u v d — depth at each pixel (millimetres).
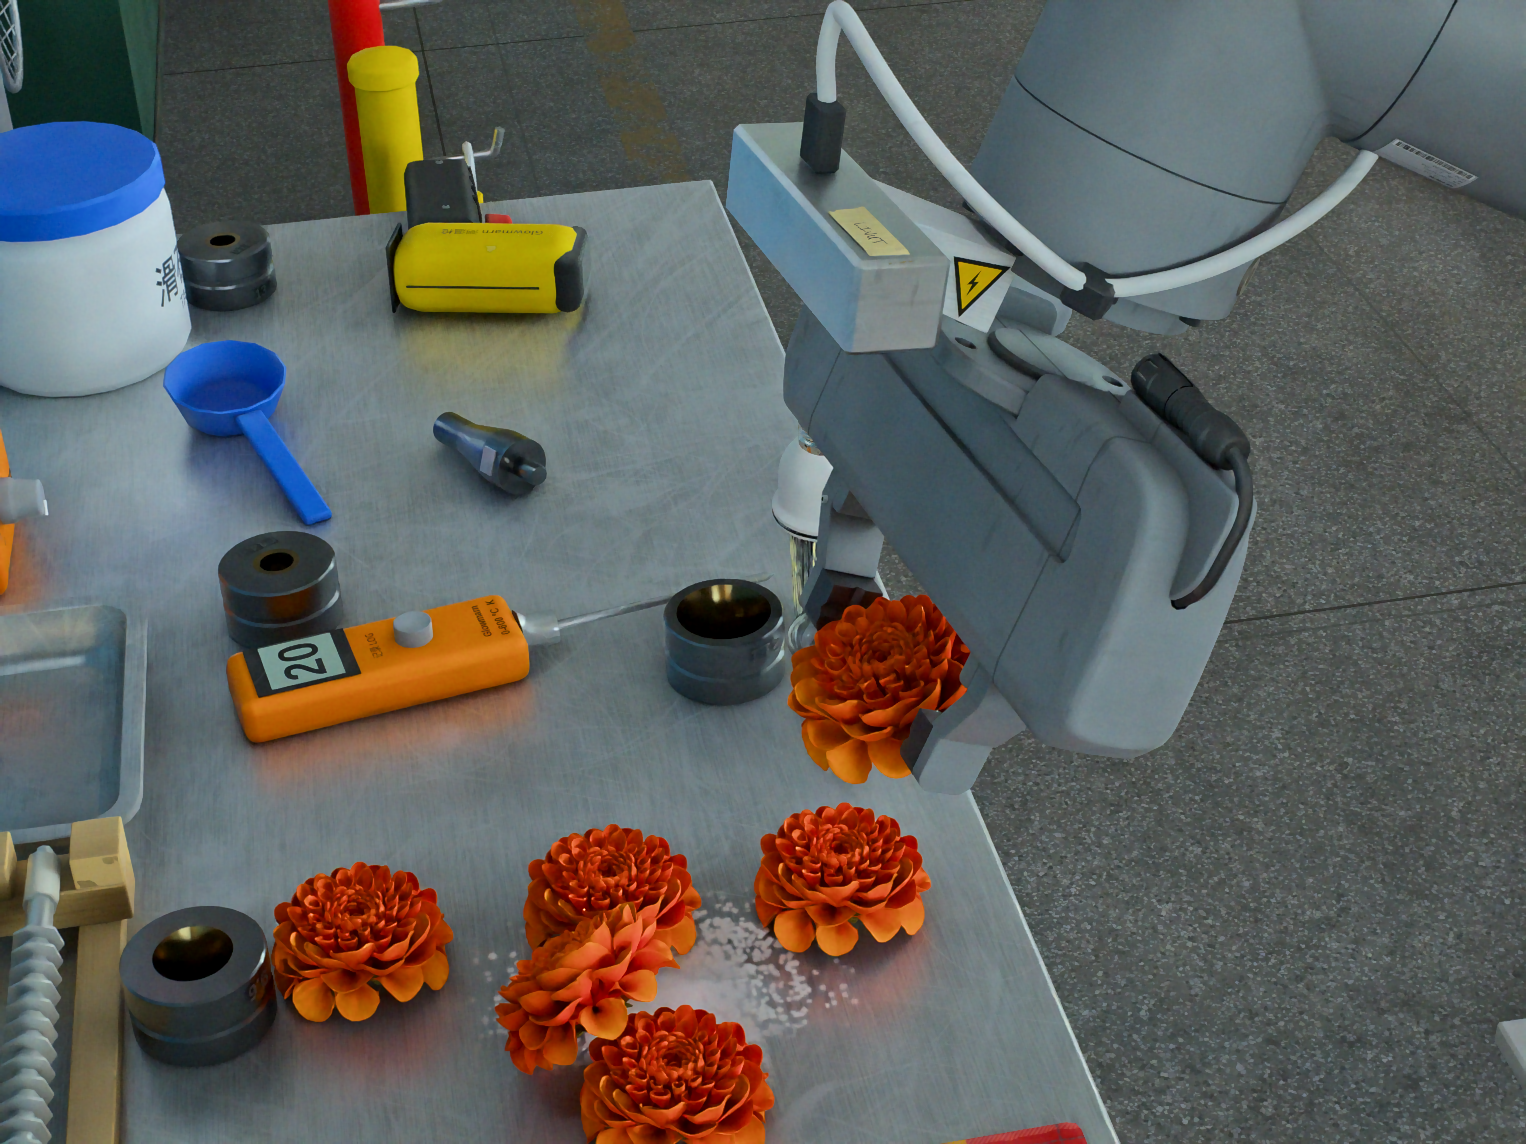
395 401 1188
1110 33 585
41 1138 748
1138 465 580
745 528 1085
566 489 1116
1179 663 589
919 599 699
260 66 3778
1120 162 589
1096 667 580
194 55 3822
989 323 624
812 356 724
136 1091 805
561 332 1244
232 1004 804
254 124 3589
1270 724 2330
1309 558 2567
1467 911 2103
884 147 3472
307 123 3588
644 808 923
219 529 1094
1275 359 2929
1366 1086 1935
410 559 1070
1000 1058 809
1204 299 610
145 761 953
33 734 965
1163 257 598
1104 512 584
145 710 981
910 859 864
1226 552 568
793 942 855
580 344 1233
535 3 3981
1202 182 589
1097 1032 1991
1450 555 2567
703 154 3465
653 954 784
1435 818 2208
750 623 993
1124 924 2099
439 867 897
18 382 1192
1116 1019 2003
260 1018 819
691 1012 793
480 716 973
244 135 3556
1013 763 2288
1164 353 2947
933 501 652
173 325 1215
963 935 860
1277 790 2246
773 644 970
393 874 894
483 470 1103
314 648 976
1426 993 2021
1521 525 2612
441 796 931
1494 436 2768
